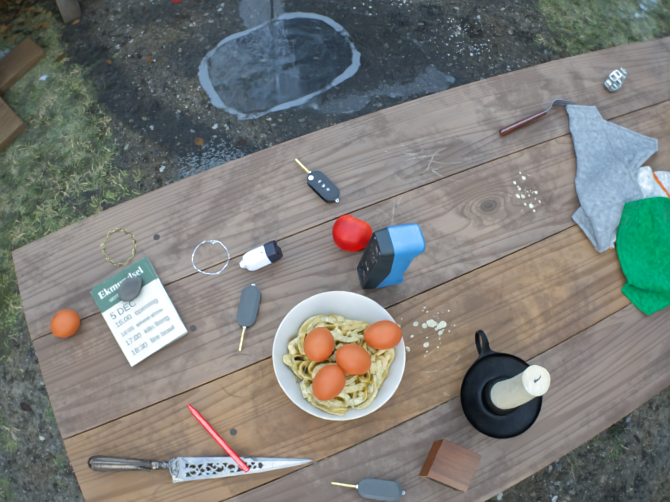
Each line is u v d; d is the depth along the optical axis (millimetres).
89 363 861
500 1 2245
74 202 1768
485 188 1027
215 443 838
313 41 2068
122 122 1886
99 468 785
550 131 1087
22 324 1613
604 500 1569
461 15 2186
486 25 2179
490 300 953
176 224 955
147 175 1821
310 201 989
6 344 1586
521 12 2233
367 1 2169
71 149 1836
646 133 1116
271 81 1987
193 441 836
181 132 1887
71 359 860
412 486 839
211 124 1906
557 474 1592
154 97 1931
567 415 894
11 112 1819
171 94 1939
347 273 949
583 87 1140
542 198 1031
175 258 934
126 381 857
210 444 837
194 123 1898
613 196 984
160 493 803
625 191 986
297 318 875
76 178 1799
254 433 848
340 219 925
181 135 1883
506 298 956
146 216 956
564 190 1042
